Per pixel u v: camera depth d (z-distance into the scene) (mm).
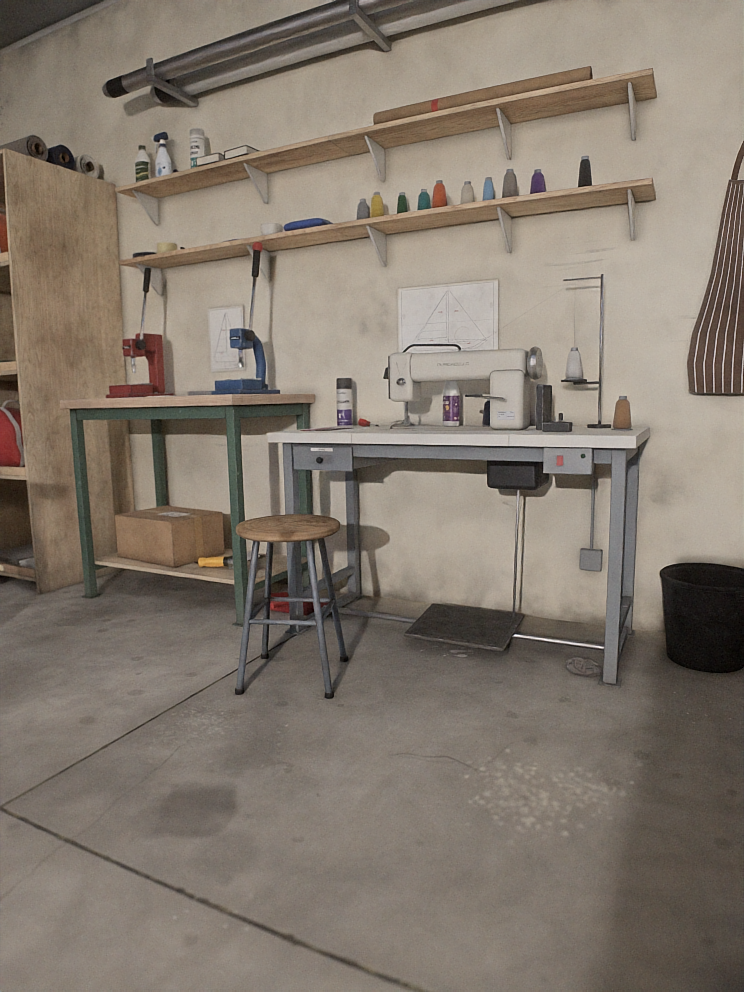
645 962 963
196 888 1147
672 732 1657
